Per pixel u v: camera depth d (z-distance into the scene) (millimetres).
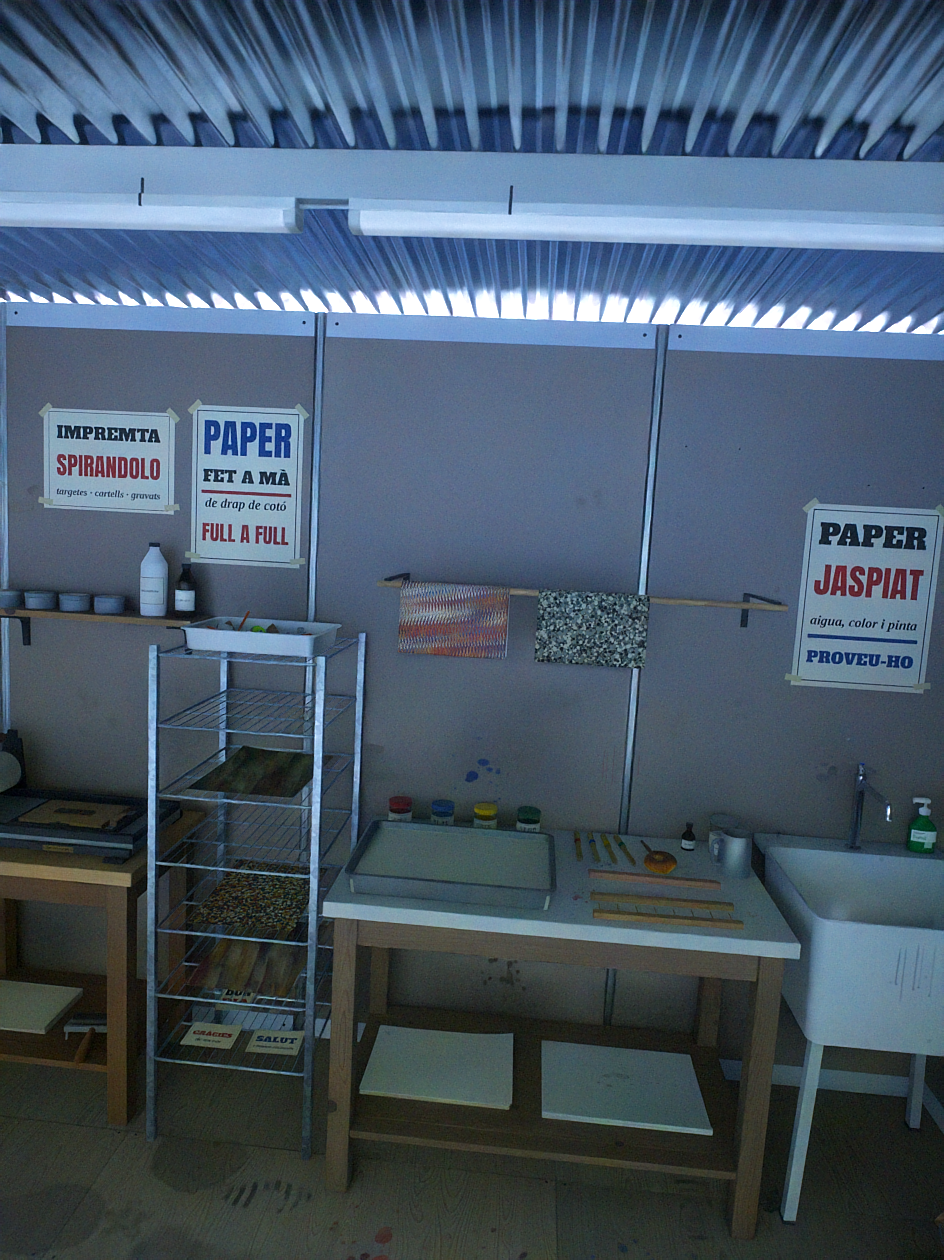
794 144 1456
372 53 1226
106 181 1539
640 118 1370
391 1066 2367
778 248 1869
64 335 2589
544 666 2583
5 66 1305
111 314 2567
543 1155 2091
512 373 2489
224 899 2394
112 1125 2336
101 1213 2039
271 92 1389
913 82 1206
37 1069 2551
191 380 2572
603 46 1188
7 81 1335
